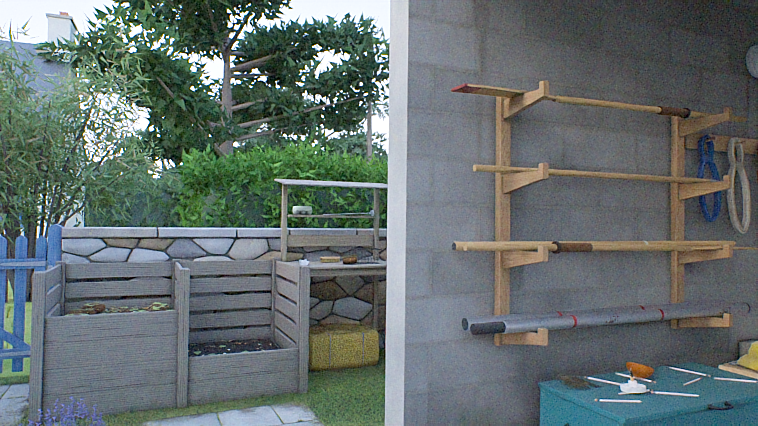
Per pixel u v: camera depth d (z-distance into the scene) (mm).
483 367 2555
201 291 4286
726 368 2778
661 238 3037
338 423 3147
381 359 4604
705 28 3206
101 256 4074
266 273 4574
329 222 6286
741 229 3171
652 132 3021
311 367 4207
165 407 3346
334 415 3277
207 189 5957
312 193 6109
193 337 4258
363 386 3853
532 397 2666
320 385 3859
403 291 2408
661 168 3045
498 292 2553
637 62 2983
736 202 3294
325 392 3709
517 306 2639
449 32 2508
